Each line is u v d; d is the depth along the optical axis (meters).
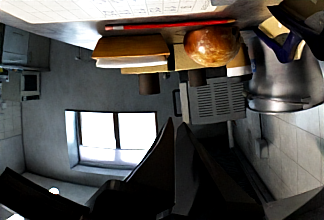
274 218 0.301
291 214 0.285
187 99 1.382
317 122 0.548
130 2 0.163
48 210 0.050
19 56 2.168
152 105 2.421
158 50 0.295
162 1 0.167
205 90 1.377
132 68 0.444
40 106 2.539
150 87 0.455
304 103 0.342
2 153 1.879
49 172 2.146
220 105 1.325
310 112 0.602
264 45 0.457
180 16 0.232
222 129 2.205
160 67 0.436
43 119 2.463
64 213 0.050
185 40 0.323
